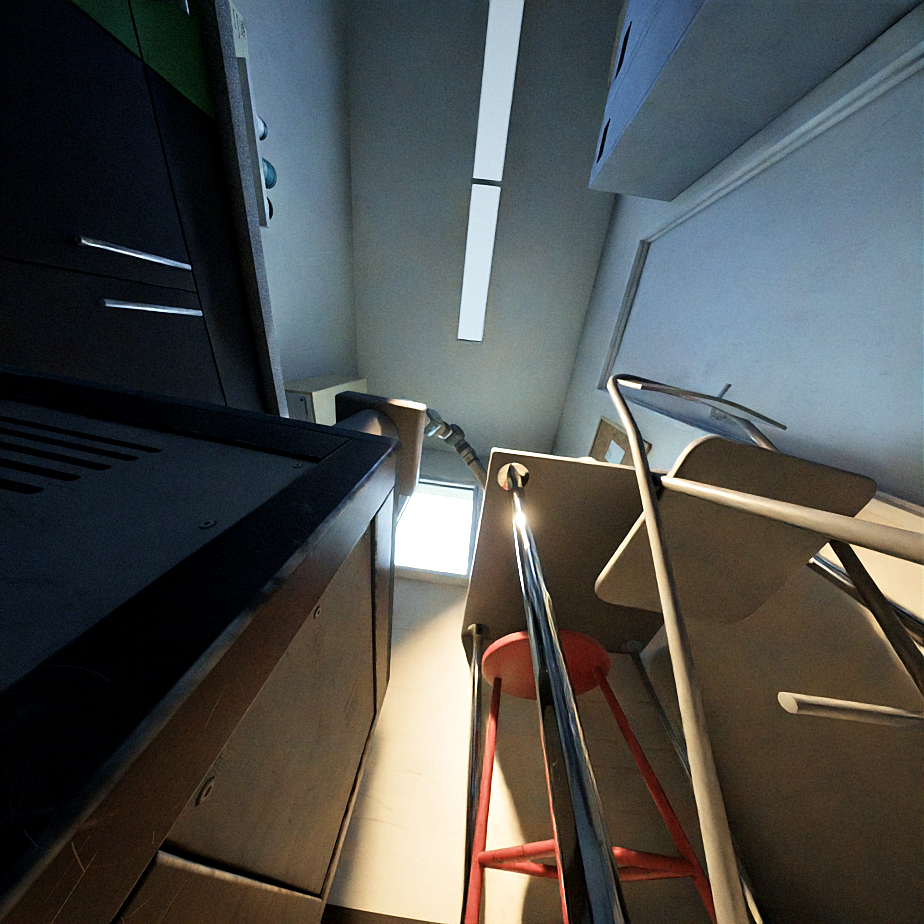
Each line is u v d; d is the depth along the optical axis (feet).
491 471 2.259
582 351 7.191
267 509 0.370
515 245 6.616
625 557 1.420
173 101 1.458
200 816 0.218
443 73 5.276
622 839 1.911
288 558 0.302
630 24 2.878
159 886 0.172
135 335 1.499
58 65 1.031
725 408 1.817
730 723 2.155
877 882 1.248
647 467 1.324
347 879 1.626
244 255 2.094
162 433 0.529
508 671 1.968
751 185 2.748
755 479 1.165
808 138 2.170
